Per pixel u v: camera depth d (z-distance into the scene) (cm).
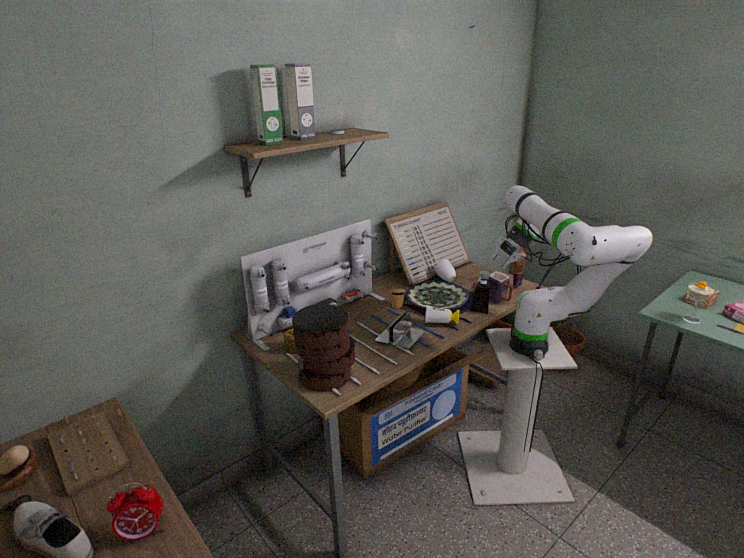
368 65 197.9
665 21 218.0
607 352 290.7
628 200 255.5
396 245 226.6
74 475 125.6
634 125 242.0
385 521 198.7
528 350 187.3
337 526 176.7
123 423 149.0
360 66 195.4
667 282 252.7
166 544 110.9
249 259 172.8
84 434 141.7
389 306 209.8
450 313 191.6
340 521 176.9
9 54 121.3
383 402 204.8
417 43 211.7
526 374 194.2
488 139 267.6
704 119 218.3
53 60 127.9
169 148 155.6
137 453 137.4
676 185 235.6
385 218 232.6
